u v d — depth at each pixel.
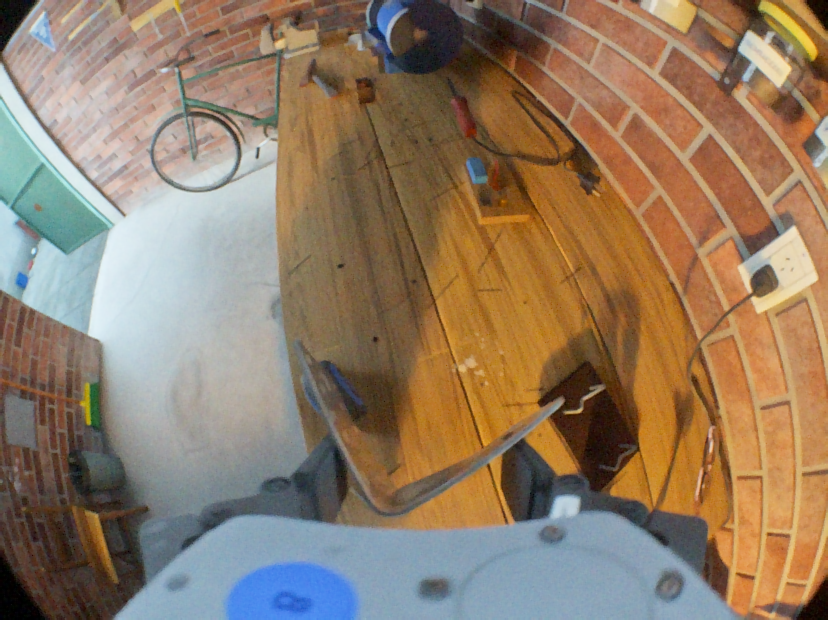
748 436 0.221
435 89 0.555
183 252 1.412
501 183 0.417
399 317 0.351
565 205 0.426
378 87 0.559
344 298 0.359
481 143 0.447
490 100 0.543
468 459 0.118
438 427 0.304
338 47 0.690
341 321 0.348
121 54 0.585
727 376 0.275
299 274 0.372
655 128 0.310
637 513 0.052
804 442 0.105
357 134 0.484
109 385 1.071
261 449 1.042
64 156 0.752
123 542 0.692
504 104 0.539
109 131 0.932
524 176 0.447
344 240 0.392
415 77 0.581
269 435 1.068
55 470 0.466
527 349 0.337
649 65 0.251
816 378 0.105
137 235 1.483
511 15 0.469
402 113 0.512
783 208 0.140
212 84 1.145
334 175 0.441
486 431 0.302
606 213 0.425
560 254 0.389
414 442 0.297
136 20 0.470
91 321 1.218
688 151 0.268
